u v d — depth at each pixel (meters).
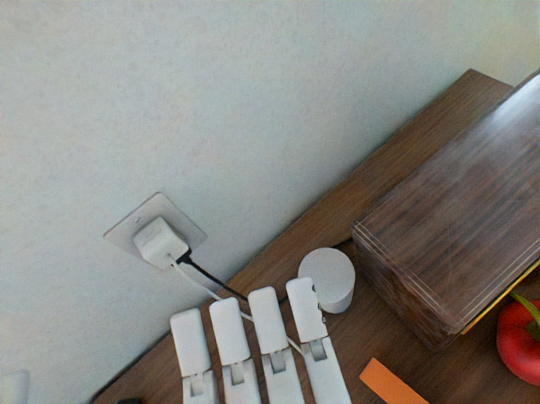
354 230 0.338
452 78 0.624
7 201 0.270
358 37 0.408
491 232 0.299
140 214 0.355
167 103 0.306
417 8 0.443
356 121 0.512
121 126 0.293
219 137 0.366
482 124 0.353
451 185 0.330
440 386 0.389
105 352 0.469
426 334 0.362
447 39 0.534
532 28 0.713
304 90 0.404
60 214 0.306
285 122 0.416
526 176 0.314
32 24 0.217
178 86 0.303
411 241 0.314
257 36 0.322
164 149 0.333
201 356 0.168
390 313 0.442
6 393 0.133
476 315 0.278
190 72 0.302
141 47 0.265
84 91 0.258
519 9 0.625
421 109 0.621
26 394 0.137
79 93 0.257
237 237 0.500
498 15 0.590
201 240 0.443
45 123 0.254
